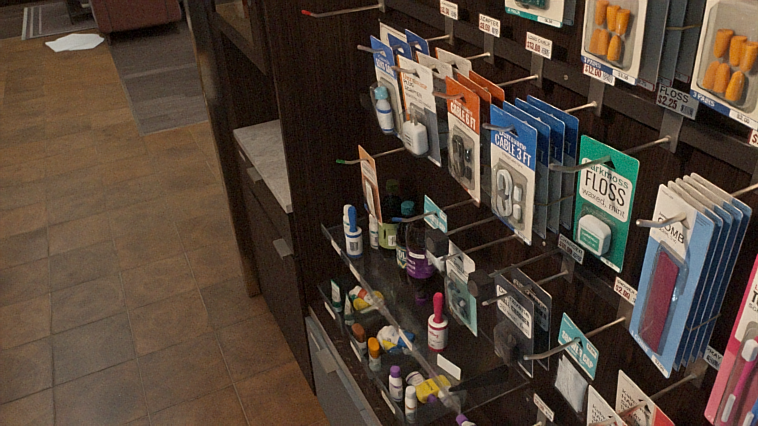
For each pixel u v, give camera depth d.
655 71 0.585
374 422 1.506
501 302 0.986
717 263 0.581
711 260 0.569
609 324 0.865
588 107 0.804
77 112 4.647
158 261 2.965
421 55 0.979
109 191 3.576
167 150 4.012
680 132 0.699
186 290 2.767
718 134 0.654
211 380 2.304
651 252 0.641
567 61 0.874
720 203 0.576
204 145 4.052
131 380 2.318
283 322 2.252
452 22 1.070
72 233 3.207
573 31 0.846
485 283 0.864
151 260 2.974
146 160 3.900
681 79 0.621
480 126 0.883
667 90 0.695
